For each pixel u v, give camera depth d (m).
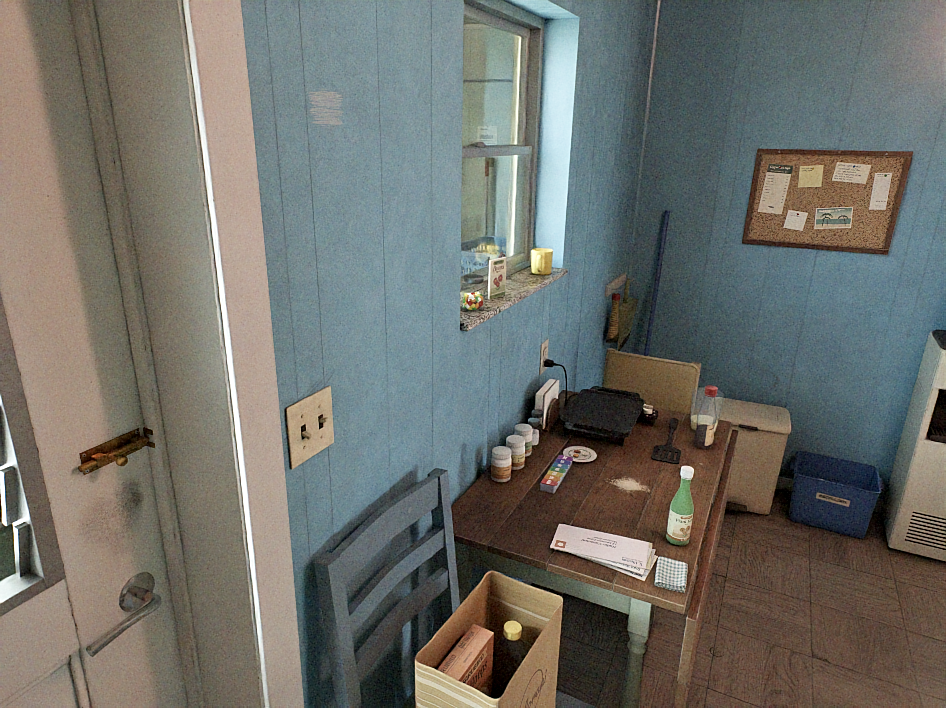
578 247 2.428
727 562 2.719
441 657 1.302
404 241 1.309
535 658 1.266
